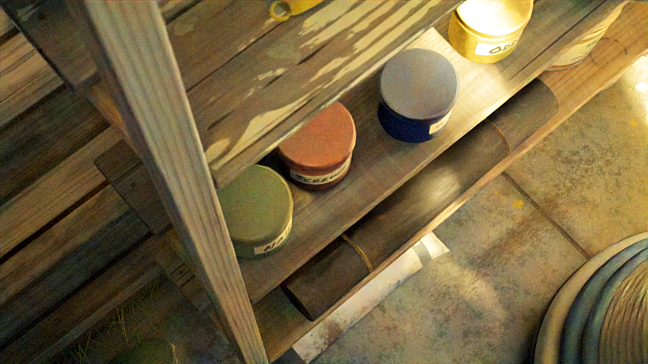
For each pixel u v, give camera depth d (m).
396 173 1.092
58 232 1.304
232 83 0.711
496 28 1.067
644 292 1.459
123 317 1.767
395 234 1.408
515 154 1.530
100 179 1.278
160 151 0.575
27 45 0.926
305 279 1.378
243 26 0.727
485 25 1.068
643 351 1.389
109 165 1.103
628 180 1.891
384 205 1.419
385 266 1.472
